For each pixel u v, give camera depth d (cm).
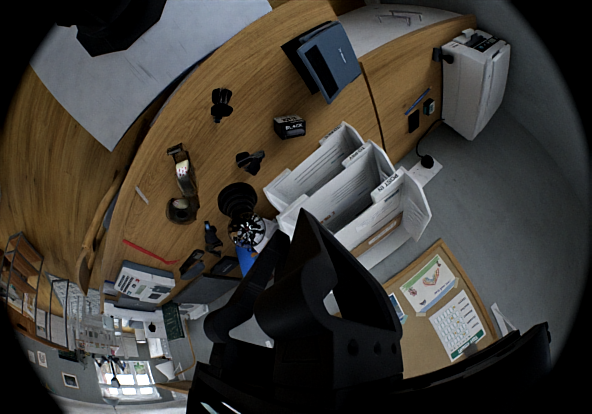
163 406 181.8
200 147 28.5
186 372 83.4
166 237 39.7
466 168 45.1
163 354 253.1
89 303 127.9
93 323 100.9
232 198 36.9
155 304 59.7
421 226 34.5
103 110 18.0
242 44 18.1
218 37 20.9
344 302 6.6
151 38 14.1
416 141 55.4
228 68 20.4
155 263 44.6
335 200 40.2
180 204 32.8
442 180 50.3
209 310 89.9
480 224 37.8
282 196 46.1
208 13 15.7
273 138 34.0
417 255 48.7
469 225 40.4
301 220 8.6
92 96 14.0
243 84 23.5
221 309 7.2
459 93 31.2
